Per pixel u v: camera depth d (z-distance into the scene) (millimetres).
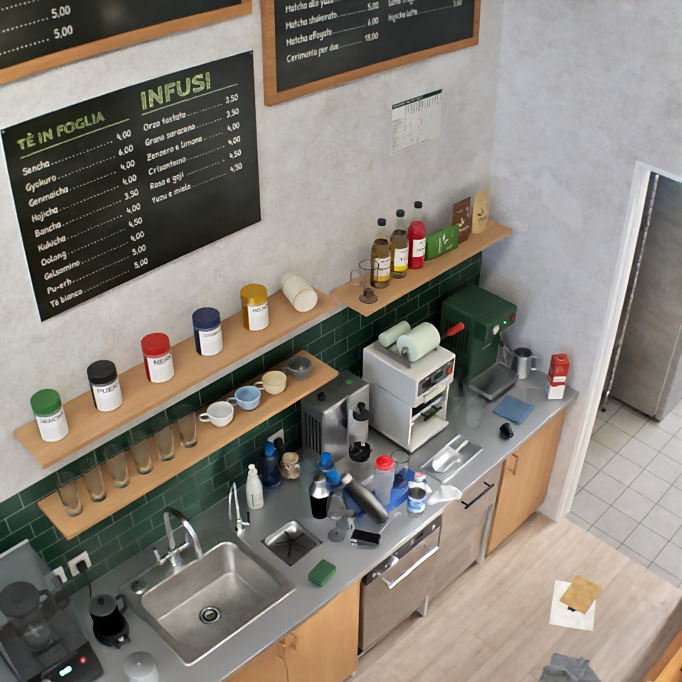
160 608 2991
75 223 2219
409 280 3270
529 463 3891
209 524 3184
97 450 2678
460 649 3705
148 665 2557
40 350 2335
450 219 3595
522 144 3459
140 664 2558
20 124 1955
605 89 3033
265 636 2765
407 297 3619
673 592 3914
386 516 3148
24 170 2025
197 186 2483
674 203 4219
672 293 4477
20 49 1854
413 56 2905
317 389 3292
